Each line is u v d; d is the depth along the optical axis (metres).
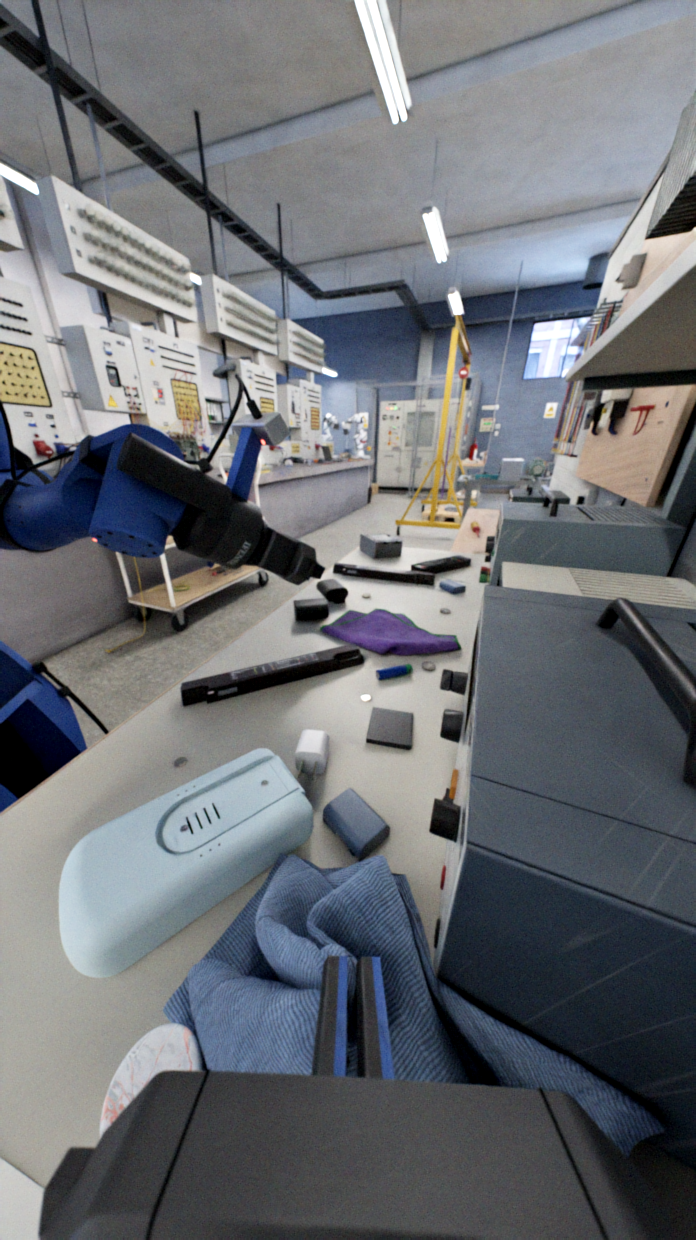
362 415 7.958
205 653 2.170
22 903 0.253
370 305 8.206
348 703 0.438
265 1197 0.066
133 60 3.089
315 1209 0.065
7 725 0.421
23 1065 0.191
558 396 7.897
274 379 4.930
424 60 3.062
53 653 2.164
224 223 4.262
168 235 5.561
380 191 4.561
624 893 0.124
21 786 0.426
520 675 0.235
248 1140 0.073
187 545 0.402
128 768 0.352
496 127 3.689
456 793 0.247
